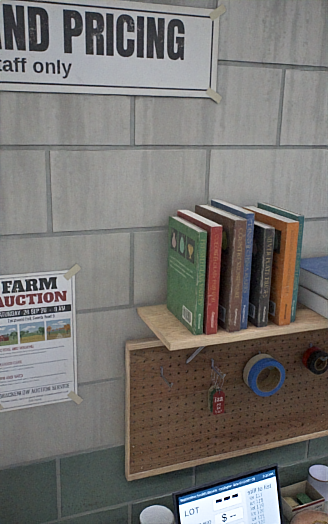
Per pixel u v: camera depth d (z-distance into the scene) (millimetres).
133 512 1597
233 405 1597
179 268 1310
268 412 1653
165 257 1417
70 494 1502
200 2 1275
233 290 1244
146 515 1499
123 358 1451
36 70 1180
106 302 1388
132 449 1507
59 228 1293
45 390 1389
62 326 1360
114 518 1578
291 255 1278
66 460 1468
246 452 1659
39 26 1159
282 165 1472
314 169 1512
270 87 1399
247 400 1617
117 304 1401
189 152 1363
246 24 1330
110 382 1454
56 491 1482
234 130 1393
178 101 1319
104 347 1421
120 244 1361
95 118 1257
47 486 1468
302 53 1405
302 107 1447
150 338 1450
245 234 1217
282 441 1702
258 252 1275
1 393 1348
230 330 1271
